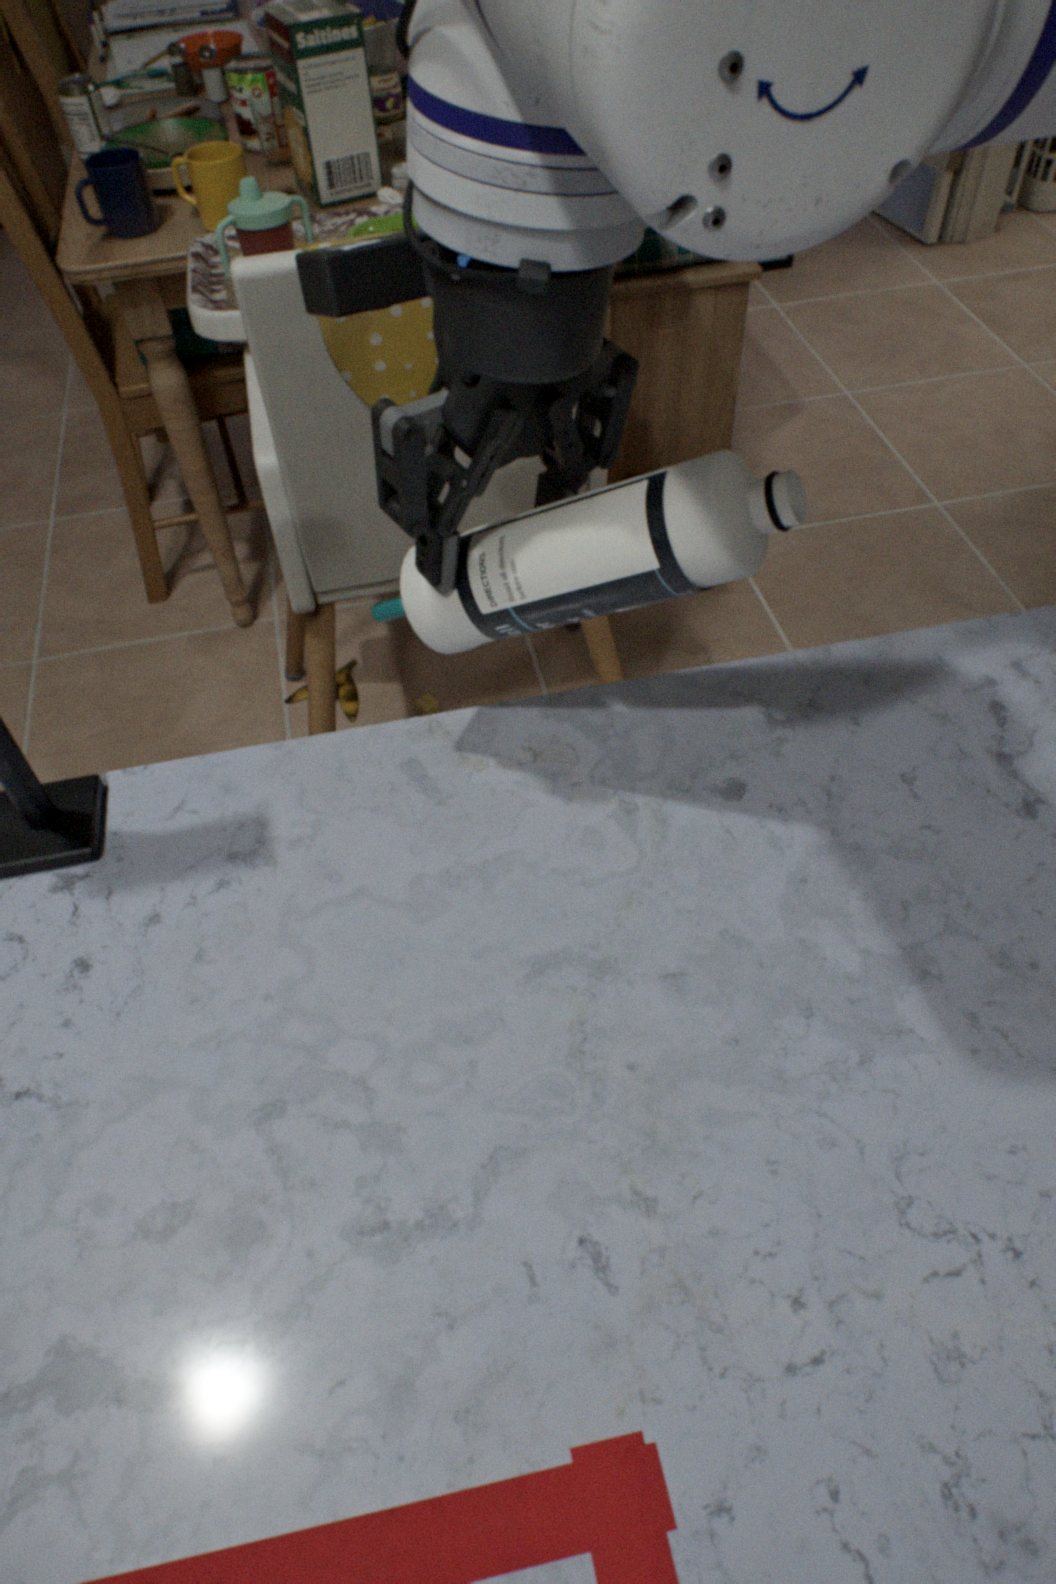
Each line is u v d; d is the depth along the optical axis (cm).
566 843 60.3
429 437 47.0
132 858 60.8
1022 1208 46.3
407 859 60.0
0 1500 40.8
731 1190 47.4
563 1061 51.7
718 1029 52.5
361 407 109.1
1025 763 62.7
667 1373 42.8
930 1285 44.5
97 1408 42.8
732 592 211.9
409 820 61.8
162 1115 50.8
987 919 55.9
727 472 46.6
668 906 57.2
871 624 204.2
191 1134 50.1
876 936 55.5
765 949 55.3
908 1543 38.8
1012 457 238.0
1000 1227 45.9
